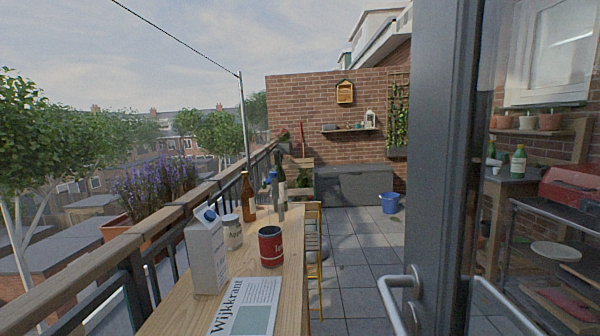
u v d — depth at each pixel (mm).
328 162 4001
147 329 542
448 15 267
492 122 2072
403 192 4060
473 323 1538
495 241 1627
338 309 1716
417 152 366
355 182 3535
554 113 1564
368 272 2099
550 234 1745
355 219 3192
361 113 3815
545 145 1748
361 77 3703
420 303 379
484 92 265
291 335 505
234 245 850
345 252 2432
